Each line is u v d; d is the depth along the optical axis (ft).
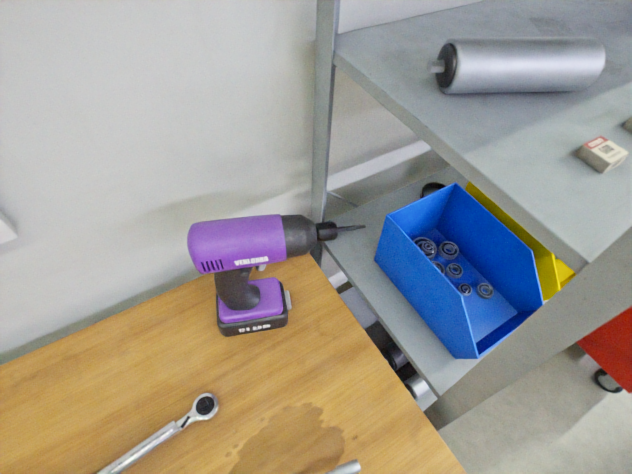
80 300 1.843
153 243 1.840
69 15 1.047
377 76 1.266
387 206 2.471
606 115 1.212
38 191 1.349
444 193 2.062
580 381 4.840
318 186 1.966
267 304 1.788
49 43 1.067
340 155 2.149
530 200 0.950
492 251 2.019
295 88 1.647
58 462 1.506
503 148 1.072
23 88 1.108
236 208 1.990
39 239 1.487
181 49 1.273
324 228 1.479
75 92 1.190
